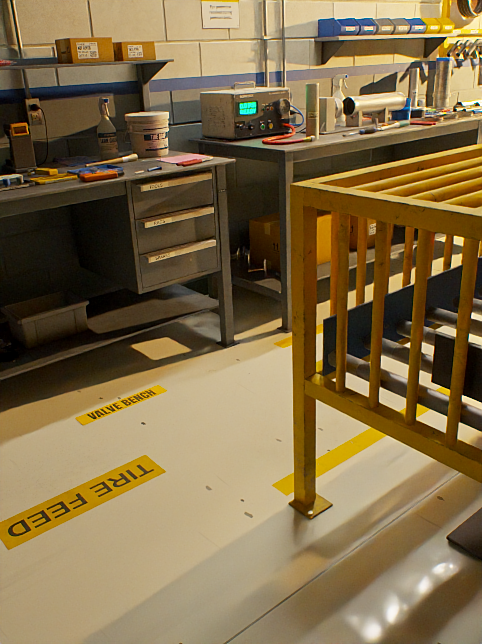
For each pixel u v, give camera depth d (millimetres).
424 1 4253
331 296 1781
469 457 1392
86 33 2860
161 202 2605
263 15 3434
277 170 3840
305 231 1599
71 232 3091
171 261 2723
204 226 2783
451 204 1348
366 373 1631
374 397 1590
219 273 2944
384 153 4439
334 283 1759
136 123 2852
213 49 3309
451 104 4778
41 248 3016
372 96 3486
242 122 3149
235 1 3309
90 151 3034
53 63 2757
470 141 3866
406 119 3753
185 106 3300
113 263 2770
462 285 1290
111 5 2897
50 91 2831
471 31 4584
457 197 1387
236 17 3341
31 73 2757
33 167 2670
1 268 2919
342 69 3946
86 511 1985
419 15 4261
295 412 1846
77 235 2988
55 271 3096
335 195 1475
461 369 1358
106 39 2690
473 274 1271
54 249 3060
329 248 3572
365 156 4320
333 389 1701
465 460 1400
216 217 2812
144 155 2913
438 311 1963
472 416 1409
